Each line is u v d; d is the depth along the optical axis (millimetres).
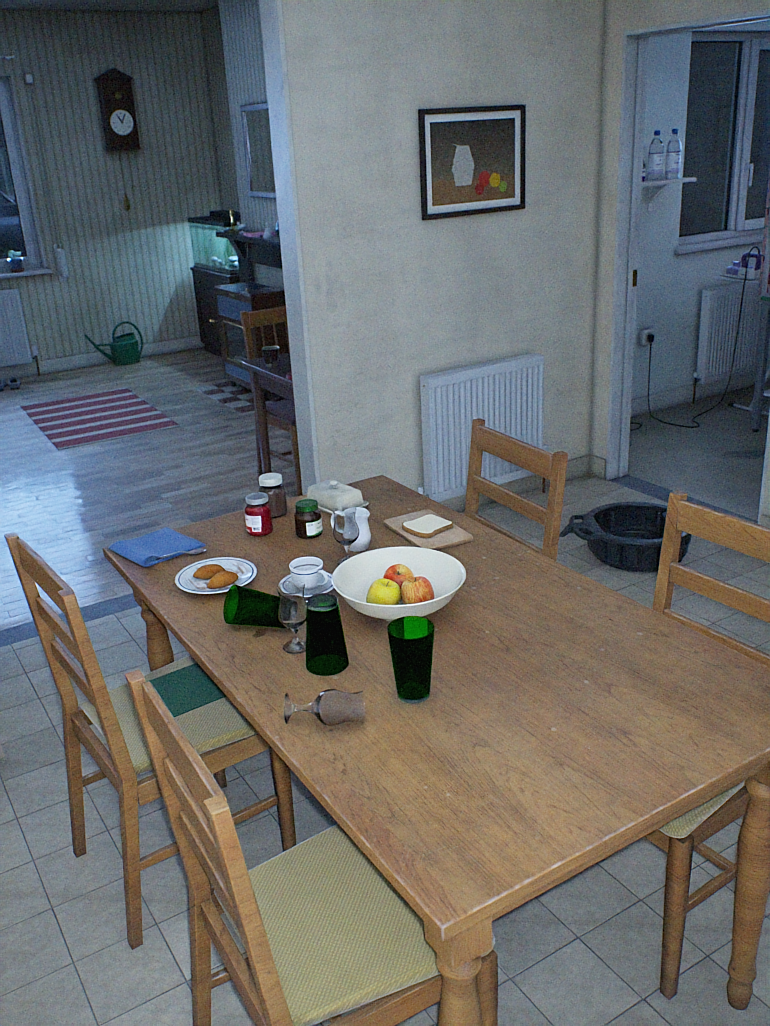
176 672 2510
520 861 1395
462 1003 1466
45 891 2432
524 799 1522
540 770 1587
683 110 5461
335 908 1722
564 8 4130
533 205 4354
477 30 3938
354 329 4048
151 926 2305
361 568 2205
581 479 4992
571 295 4635
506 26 4005
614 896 2315
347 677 1889
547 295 4555
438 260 4169
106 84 7479
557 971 2120
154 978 2159
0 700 3284
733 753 1603
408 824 1481
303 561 2267
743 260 5434
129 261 8096
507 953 2173
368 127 3808
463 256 4233
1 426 6537
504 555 2382
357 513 2467
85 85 7511
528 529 4419
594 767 1587
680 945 1991
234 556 2462
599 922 2242
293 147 3667
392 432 4311
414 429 4372
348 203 3860
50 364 7989
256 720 1770
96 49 7477
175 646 3570
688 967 2112
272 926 1691
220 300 6933
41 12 7201
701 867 2390
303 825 2610
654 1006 2024
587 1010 2023
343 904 1730
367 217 3924
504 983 2097
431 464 4365
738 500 4613
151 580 2353
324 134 3718
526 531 4398
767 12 3590
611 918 2253
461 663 1915
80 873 2483
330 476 4204
